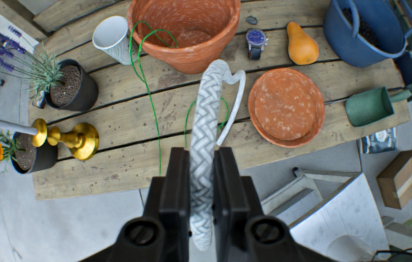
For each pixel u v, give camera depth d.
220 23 0.404
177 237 0.057
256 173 1.268
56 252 1.288
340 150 1.240
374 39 0.414
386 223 1.016
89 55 0.499
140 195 1.304
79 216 1.312
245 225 0.059
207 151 0.085
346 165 1.224
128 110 0.470
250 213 0.066
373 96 0.421
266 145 0.439
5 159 0.302
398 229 0.882
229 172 0.074
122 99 0.476
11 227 1.344
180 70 0.438
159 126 0.460
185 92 0.465
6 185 1.397
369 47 0.321
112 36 0.436
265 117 0.438
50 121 0.485
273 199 1.031
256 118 0.435
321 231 0.549
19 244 1.318
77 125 0.462
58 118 0.484
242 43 0.470
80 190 0.456
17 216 1.352
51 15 0.463
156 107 0.465
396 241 0.853
